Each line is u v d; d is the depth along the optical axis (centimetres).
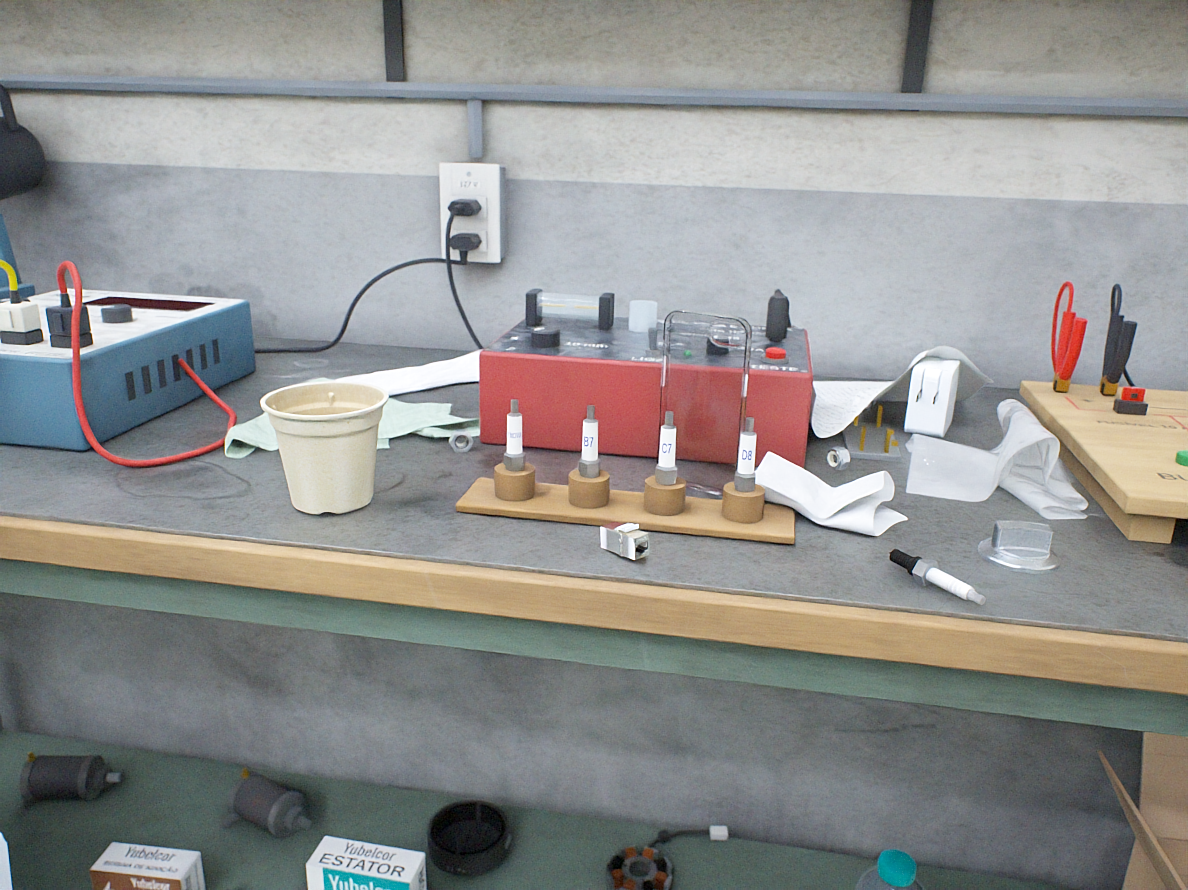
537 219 118.6
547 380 86.0
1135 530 71.8
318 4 115.1
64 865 128.4
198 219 126.8
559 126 114.5
